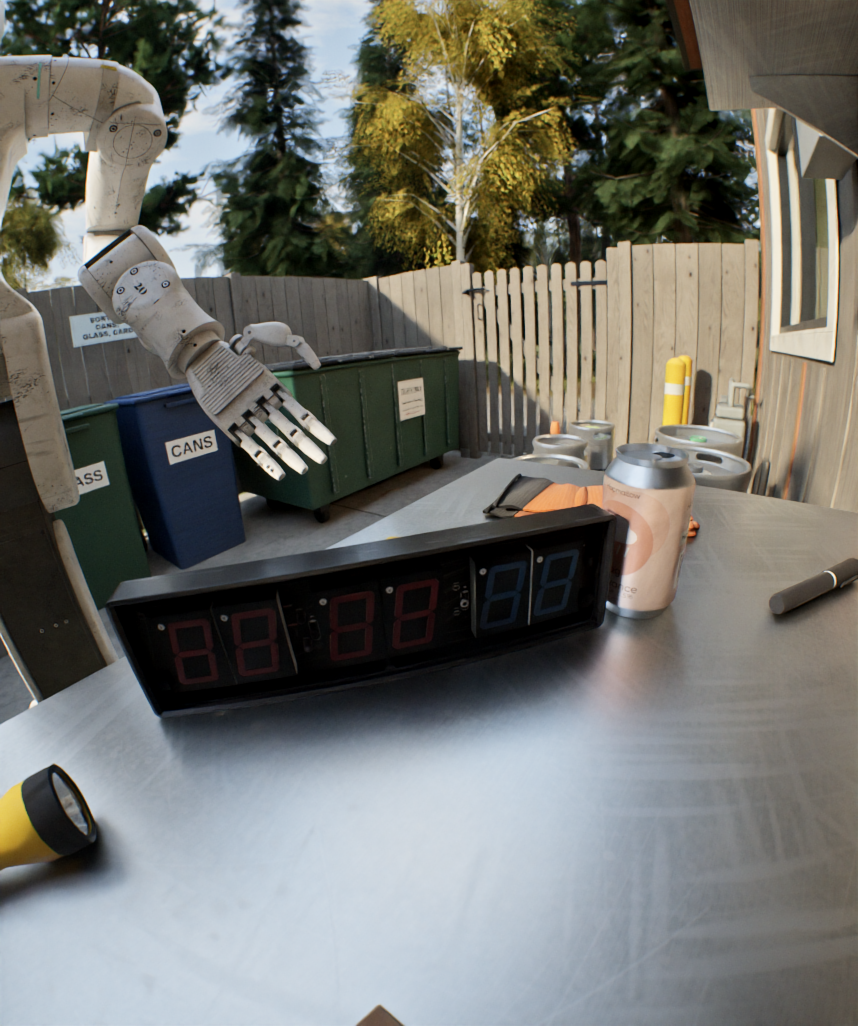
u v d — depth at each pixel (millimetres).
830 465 758
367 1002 102
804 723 189
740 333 2491
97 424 1800
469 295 3598
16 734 206
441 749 218
